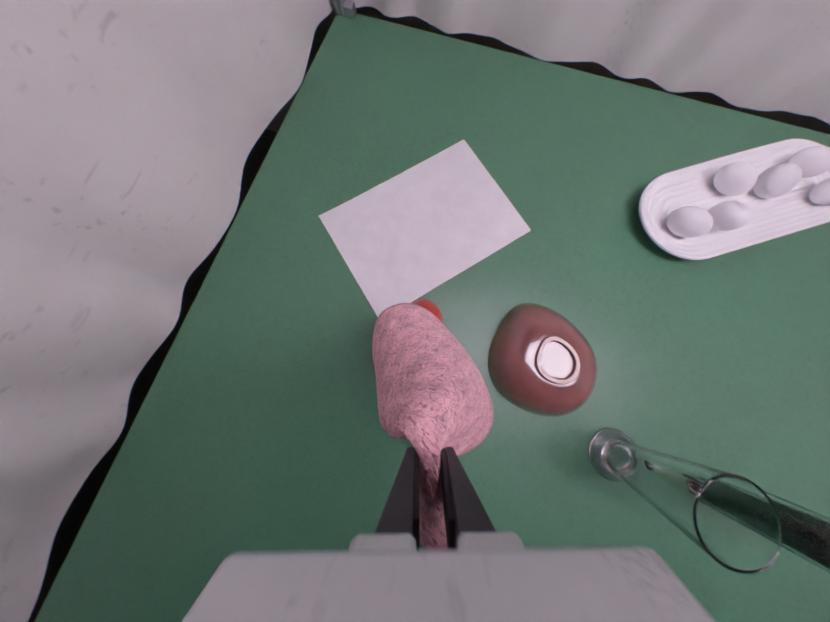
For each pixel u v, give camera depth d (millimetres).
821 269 420
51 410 300
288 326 400
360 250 423
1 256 233
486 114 473
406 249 423
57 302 269
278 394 381
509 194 443
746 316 405
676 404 380
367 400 380
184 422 374
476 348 394
